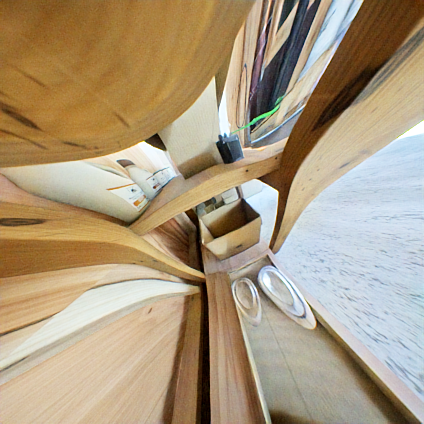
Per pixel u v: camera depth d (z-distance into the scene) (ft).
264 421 0.746
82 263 0.545
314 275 1.205
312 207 1.908
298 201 0.600
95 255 0.526
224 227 1.853
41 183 0.492
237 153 0.619
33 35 0.167
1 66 0.178
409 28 0.289
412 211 1.560
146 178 0.938
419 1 0.285
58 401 0.692
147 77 0.172
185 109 0.218
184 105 0.209
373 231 1.445
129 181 0.648
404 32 0.290
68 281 0.546
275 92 7.695
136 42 0.164
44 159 0.252
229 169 0.533
